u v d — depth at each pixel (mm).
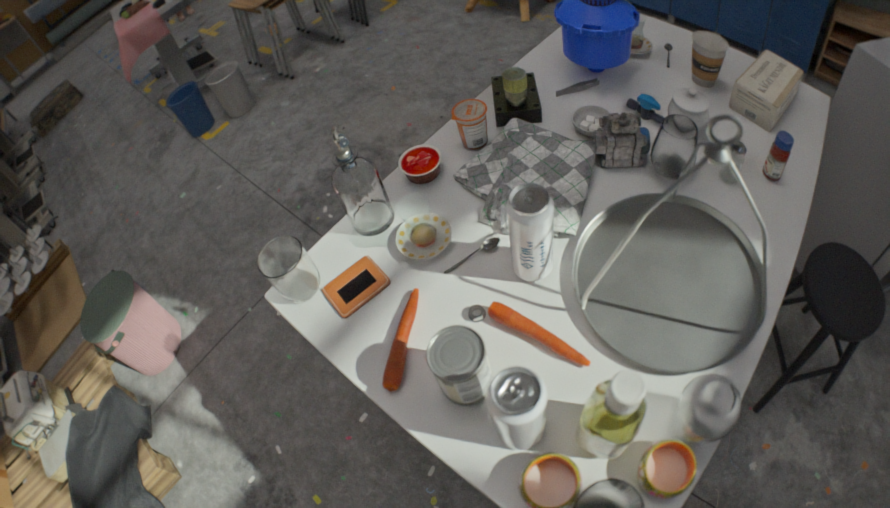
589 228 763
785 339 1281
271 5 2363
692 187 786
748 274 667
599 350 654
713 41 891
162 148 2561
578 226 783
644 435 571
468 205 851
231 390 1551
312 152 2206
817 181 1162
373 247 835
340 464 1346
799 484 1006
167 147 2552
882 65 768
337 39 2753
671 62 1004
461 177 874
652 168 827
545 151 851
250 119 2500
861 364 1140
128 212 2274
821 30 1956
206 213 2113
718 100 906
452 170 909
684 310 659
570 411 613
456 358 575
